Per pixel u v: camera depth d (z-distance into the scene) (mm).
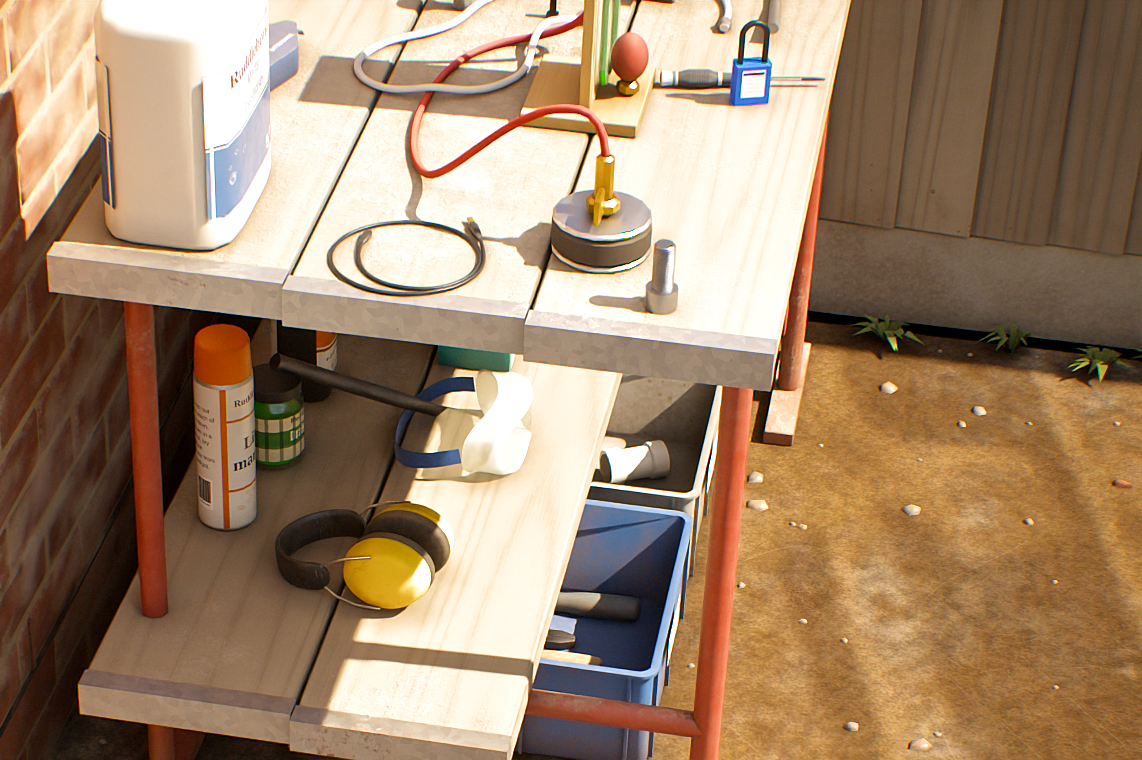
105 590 3383
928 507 3704
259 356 3489
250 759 3262
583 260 2652
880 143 3919
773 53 3044
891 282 4048
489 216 2742
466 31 3070
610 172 2638
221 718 2949
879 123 3902
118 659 2997
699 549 3616
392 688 2968
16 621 3061
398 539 3042
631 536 3461
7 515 2976
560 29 3021
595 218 2628
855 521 3675
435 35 3060
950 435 3843
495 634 3047
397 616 3068
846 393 3923
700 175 2819
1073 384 3955
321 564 3069
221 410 3093
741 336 2572
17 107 2838
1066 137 3867
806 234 3744
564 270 2662
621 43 2885
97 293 2675
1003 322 4050
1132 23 3751
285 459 3279
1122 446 3831
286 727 2939
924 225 3981
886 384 3930
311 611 3072
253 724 2946
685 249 2699
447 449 3332
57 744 3268
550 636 3432
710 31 3084
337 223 2724
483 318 2597
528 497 3256
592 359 2588
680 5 3135
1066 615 3521
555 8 3095
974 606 3532
